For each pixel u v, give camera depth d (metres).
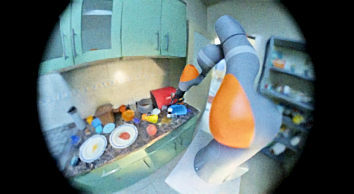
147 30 0.465
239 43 0.190
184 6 0.553
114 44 0.361
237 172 0.189
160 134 0.550
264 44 0.702
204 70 0.456
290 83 0.516
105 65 0.553
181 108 0.893
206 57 0.380
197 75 0.528
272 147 0.642
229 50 0.225
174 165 0.910
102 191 0.251
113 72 0.630
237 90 0.151
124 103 0.806
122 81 0.723
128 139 0.466
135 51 0.475
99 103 0.599
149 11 0.401
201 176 0.248
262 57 0.802
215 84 5.195
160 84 1.079
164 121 0.689
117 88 0.706
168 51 0.658
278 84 0.685
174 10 0.516
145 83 0.922
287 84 0.559
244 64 0.166
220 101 0.173
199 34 1.038
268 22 0.502
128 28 0.375
